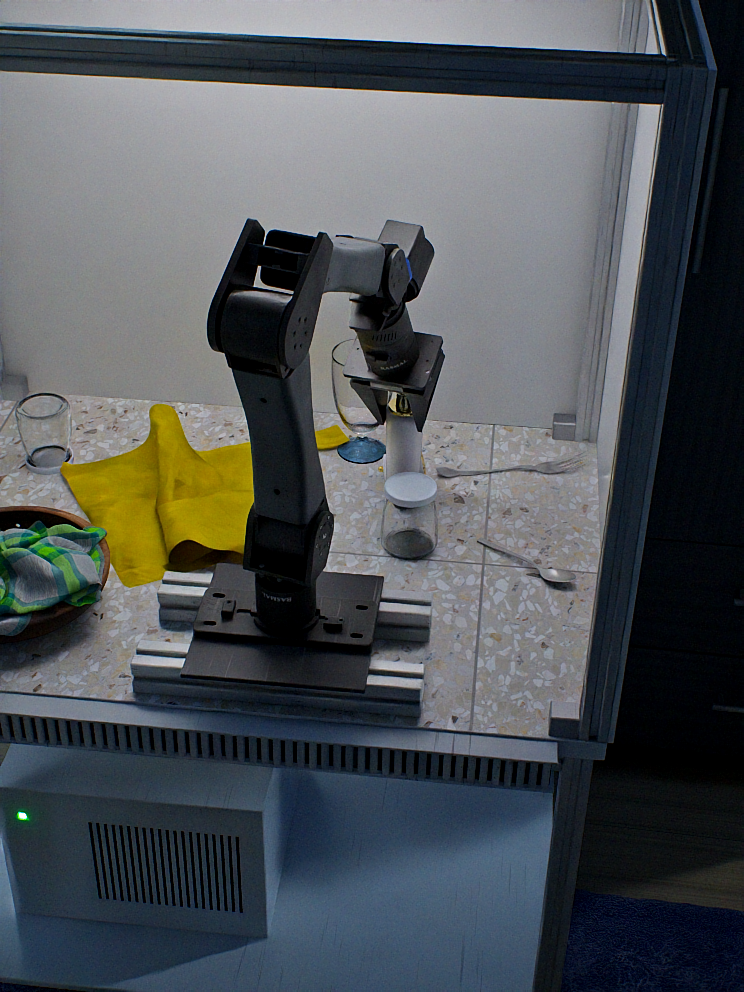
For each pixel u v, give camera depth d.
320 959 1.885
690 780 2.473
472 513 1.779
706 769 2.495
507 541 1.732
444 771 1.456
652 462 1.256
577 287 1.824
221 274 1.871
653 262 1.150
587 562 1.699
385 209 1.794
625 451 1.253
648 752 2.502
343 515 1.772
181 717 1.477
